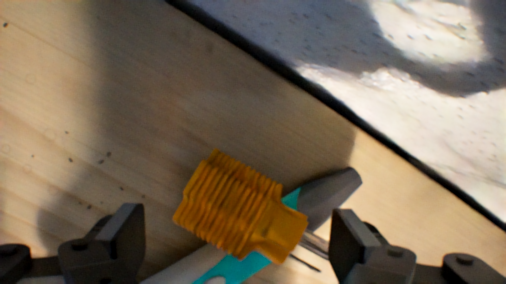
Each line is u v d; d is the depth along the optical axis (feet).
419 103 0.466
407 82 0.422
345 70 0.511
